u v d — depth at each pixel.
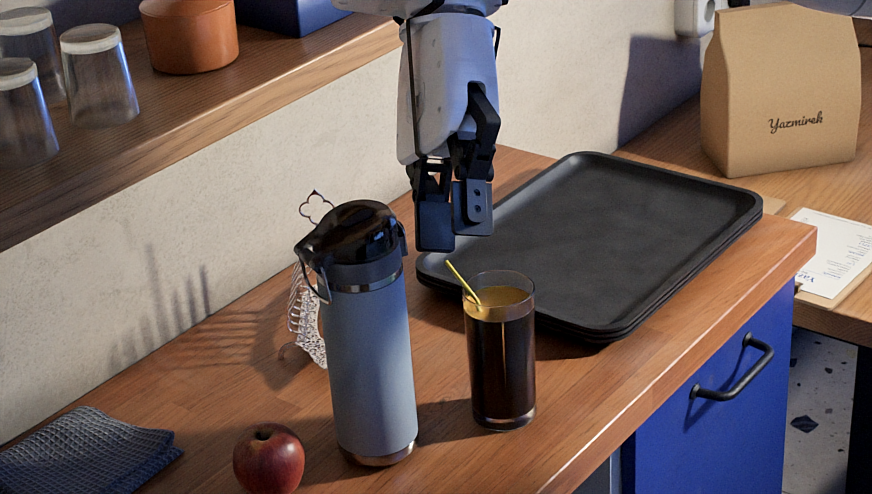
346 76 1.748
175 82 1.298
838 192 2.153
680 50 2.431
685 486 1.684
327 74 1.349
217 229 1.633
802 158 2.219
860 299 1.887
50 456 1.418
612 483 1.569
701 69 2.511
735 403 1.744
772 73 2.150
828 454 2.796
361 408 1.344
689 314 1.592
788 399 2.962
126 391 1.529
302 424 1.456
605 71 2.246
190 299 1.627
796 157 2.216
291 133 1.694
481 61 1.077
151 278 1.569
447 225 1.129
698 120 2.410
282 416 1.471
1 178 1.142
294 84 1.315
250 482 1.321
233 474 1.391
